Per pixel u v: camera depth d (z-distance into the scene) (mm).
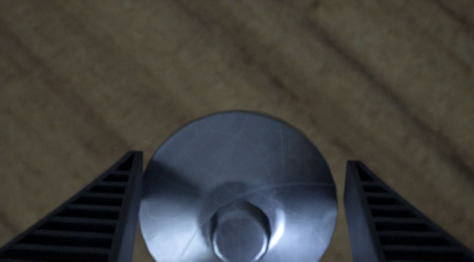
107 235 253
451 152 455
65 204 270
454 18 473
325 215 314
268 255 311
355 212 288
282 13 473
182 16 472
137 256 441
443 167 453
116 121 458
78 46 468
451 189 451
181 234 310
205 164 306
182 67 465
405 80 464
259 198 305
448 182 452
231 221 288
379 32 471
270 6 474
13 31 469
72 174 451
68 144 455
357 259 279
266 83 463
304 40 469
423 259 254
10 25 470
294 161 308
